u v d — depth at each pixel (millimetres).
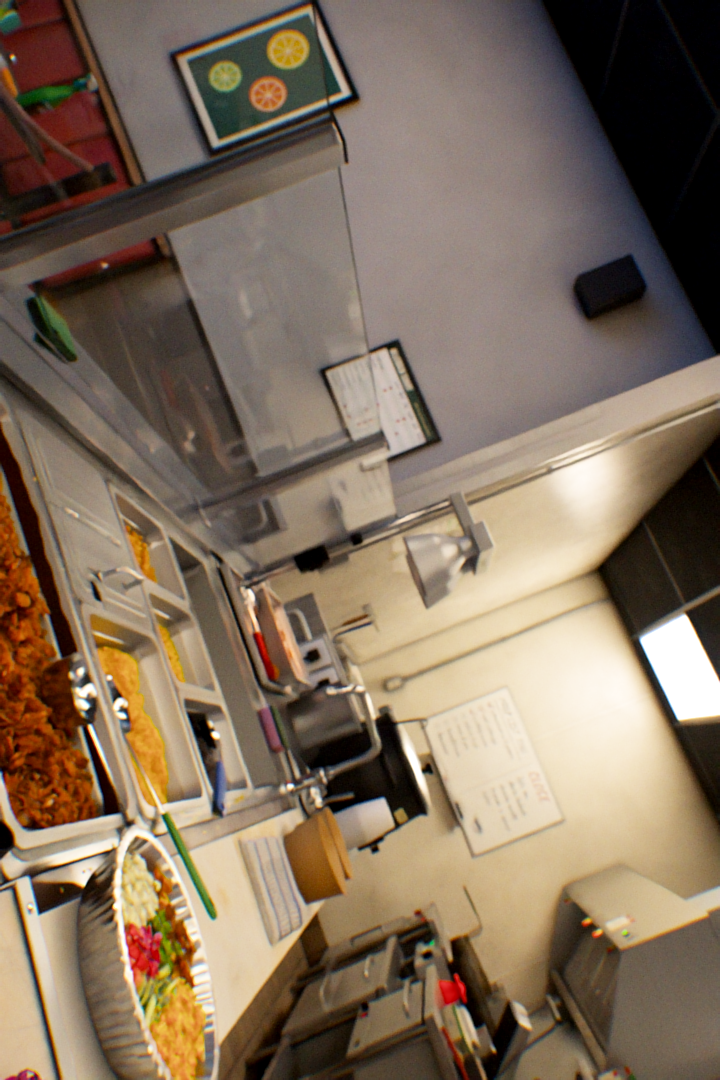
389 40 4167
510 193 3972
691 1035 4373
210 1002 962
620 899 5439
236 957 1269
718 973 4420
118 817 1025
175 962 932
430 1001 3846
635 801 6553
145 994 826
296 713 2634
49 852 835
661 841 6489
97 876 866
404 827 6602
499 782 6621
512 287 3878
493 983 6210
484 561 2584
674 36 3234
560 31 4089
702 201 3437
